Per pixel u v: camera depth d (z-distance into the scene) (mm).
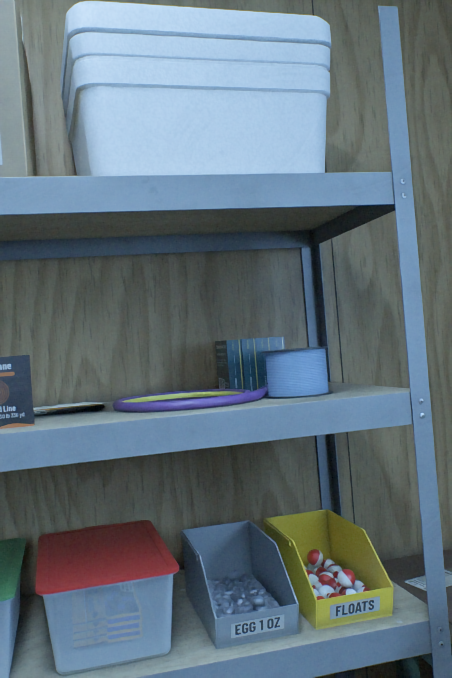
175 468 1459
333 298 1562
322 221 1443
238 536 1328
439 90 1649
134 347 1447
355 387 1283
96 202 992
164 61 1085
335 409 1073
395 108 1113
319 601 1084
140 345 1450
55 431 967
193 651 1051
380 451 1578
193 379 1476
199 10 1101
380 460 1577
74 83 1078
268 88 1133
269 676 1031
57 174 1420
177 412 1056
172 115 1094
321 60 1160
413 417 1102
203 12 1099
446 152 1648
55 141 1421
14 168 982
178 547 1455
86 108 1069
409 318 1106
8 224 1218
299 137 1157
